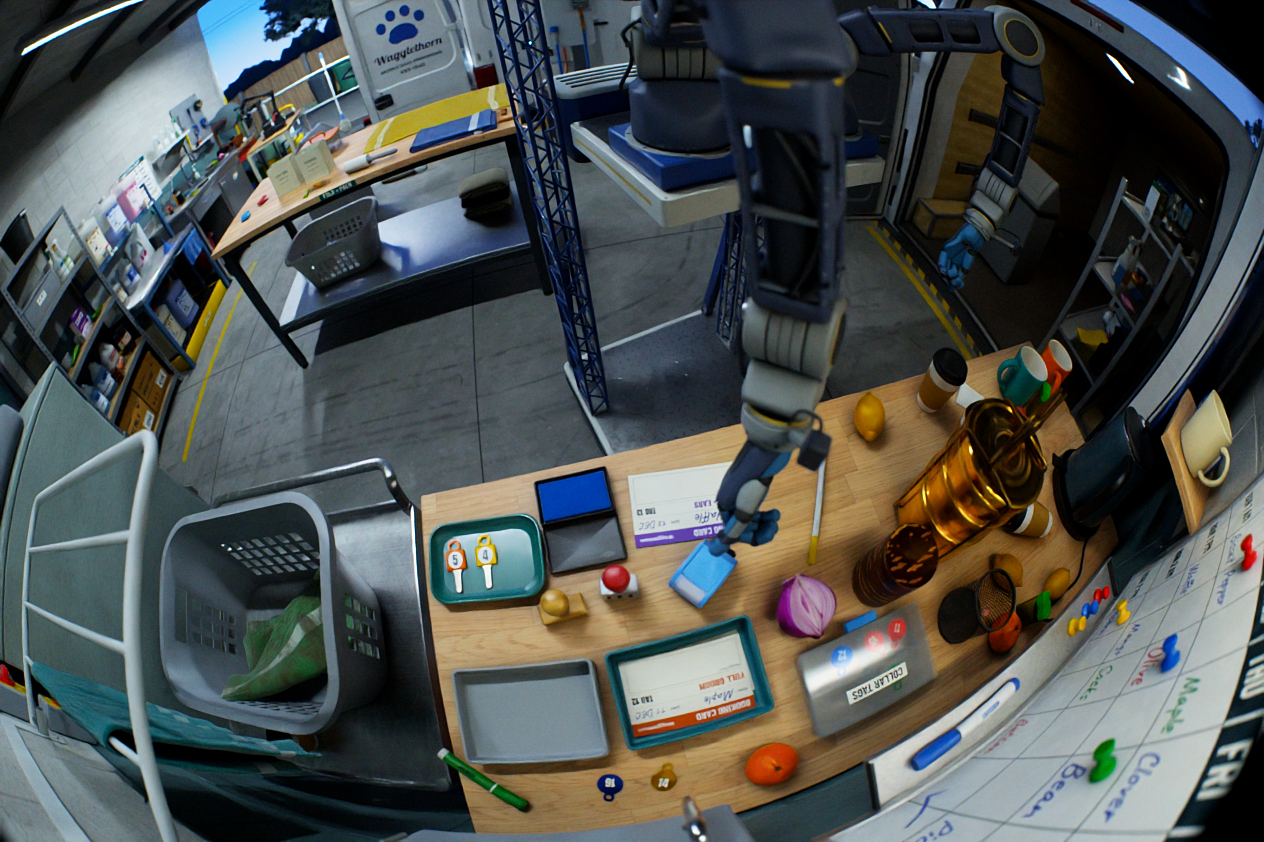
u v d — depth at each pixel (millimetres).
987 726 216
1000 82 1240
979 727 219
